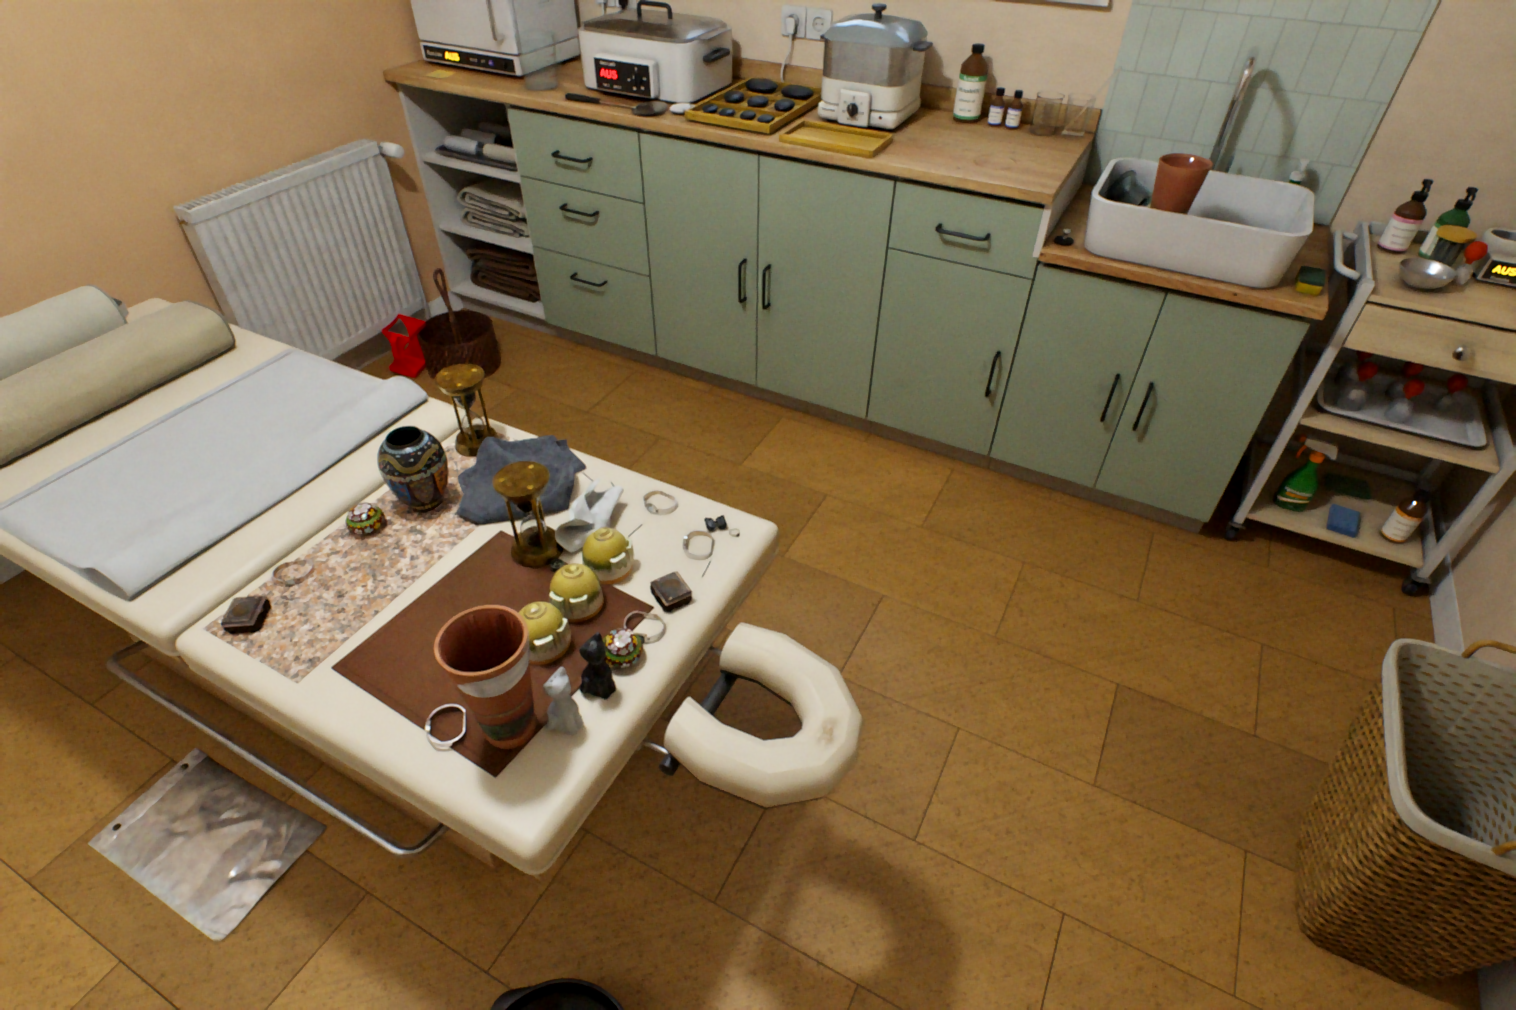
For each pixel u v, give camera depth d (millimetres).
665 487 1534
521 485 1285
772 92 2476
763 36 2541
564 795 1067
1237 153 2126
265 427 1660
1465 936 1292
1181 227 1845
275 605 1307
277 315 2532
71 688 1923
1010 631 2072
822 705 1190
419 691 1182
